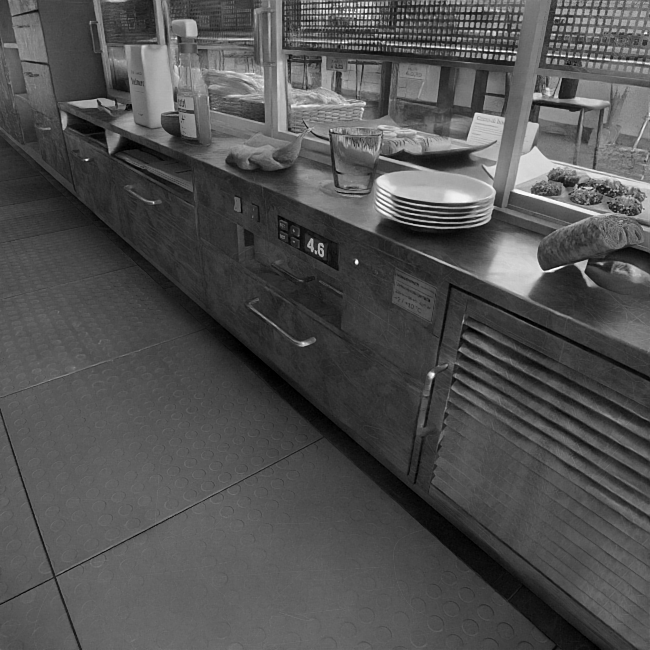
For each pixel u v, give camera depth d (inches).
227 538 29.70
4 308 53.16
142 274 61.27
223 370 44.48
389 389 28.21
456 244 24.00
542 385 20.42
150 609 25.71
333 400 33.53
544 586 23.13
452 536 30.19
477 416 23.53
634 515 18.50
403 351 26.35
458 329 22.68
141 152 56.60
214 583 27.16
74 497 31.85
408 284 24.42
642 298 19.55
